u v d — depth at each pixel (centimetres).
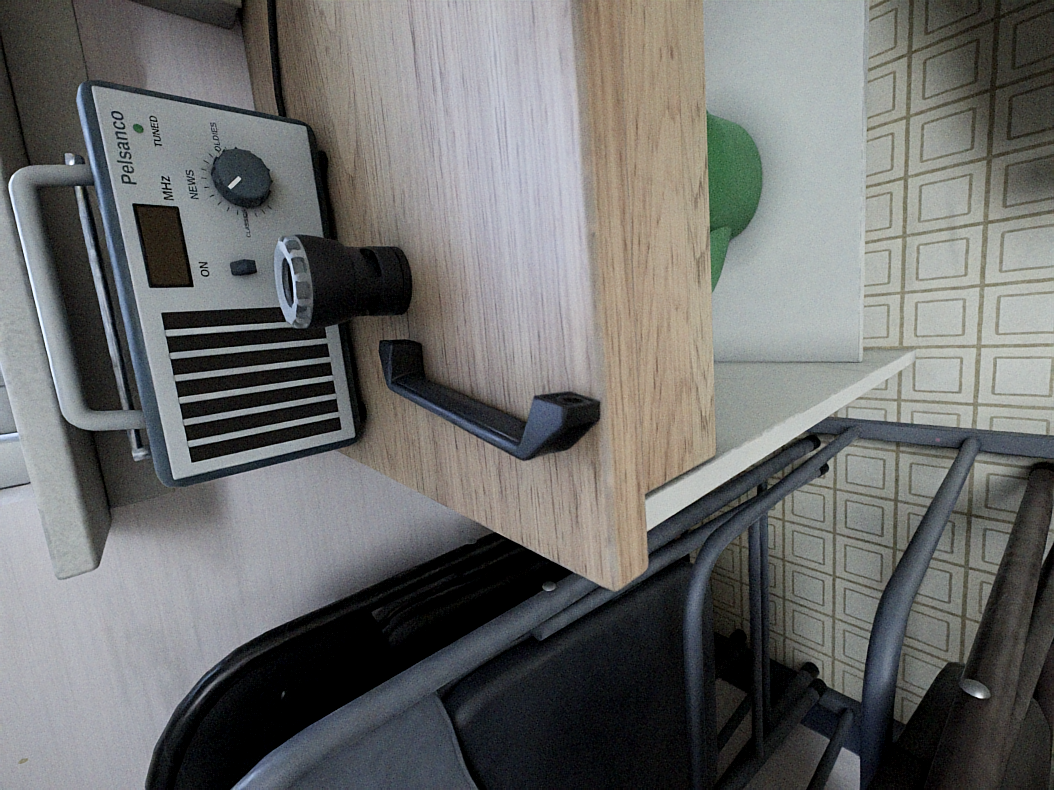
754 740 62.5
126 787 43.0
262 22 39.5
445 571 45.4
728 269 65.3
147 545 43.1
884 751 27.6
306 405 31.1
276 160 29.7
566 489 18.1
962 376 59.1
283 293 24.2
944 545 63.3
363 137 27.4
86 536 31.6
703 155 22.6
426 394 22.2
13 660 37.8
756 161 58.4
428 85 21.1
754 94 59.1
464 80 18.9
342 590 55.5
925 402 62.4
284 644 36.5
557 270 16.5
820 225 55.8
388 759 29.7
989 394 57.5
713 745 53.5
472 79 18.5
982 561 60.5
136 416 27.5
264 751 35.8
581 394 16.6
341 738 27.2
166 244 26.0
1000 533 58.7
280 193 29.9
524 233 17.6
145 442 42.1
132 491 41.6
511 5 16.2
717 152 53.5
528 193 17.0
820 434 73.2
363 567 57.1
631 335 16.7
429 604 46.4
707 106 63.9
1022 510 44.6
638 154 19.1
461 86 19.2
